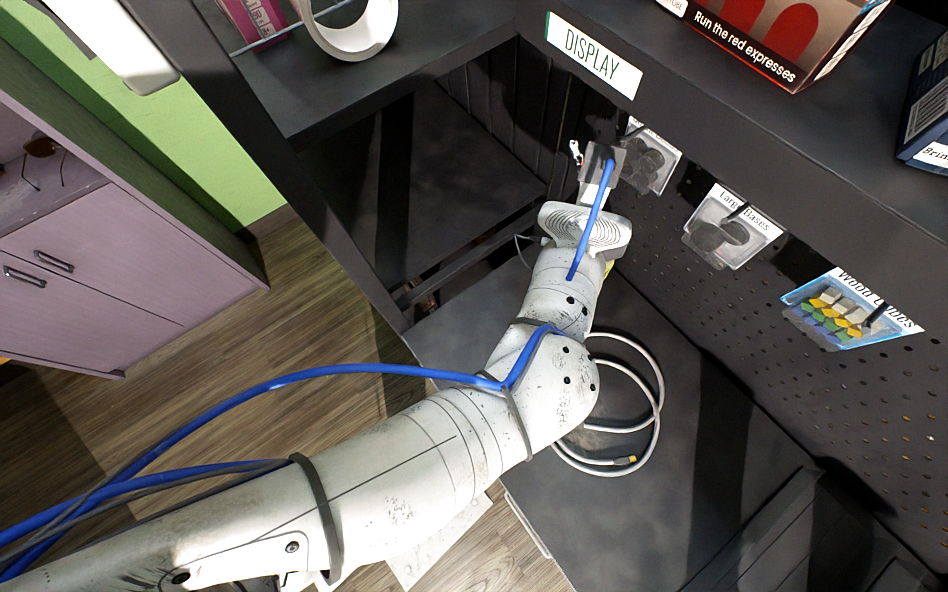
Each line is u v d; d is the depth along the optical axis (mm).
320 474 174
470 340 660
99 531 1446
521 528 1357
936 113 178
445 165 765
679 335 639
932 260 181
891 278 200
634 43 245
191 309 1637
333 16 419
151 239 1301
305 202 333
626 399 602
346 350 1682
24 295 1189
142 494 178
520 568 1308
